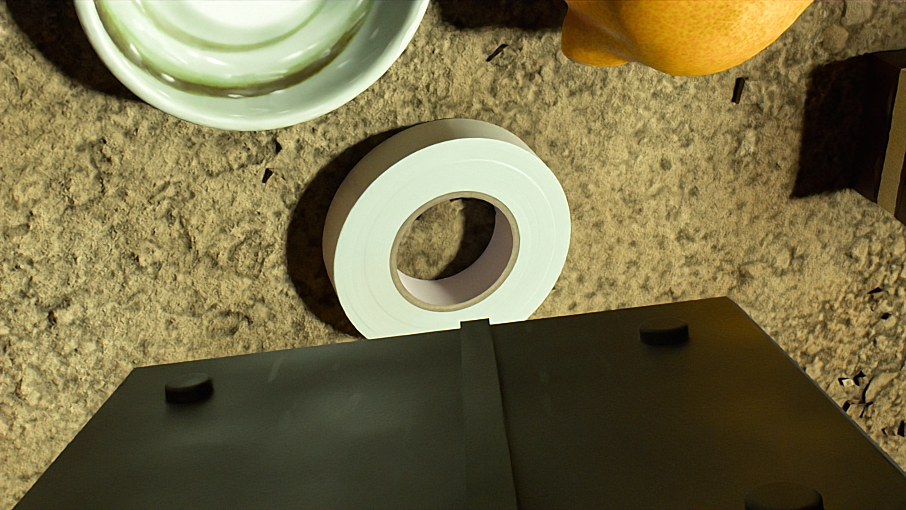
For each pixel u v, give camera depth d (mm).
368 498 105
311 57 316
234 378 147
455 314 358
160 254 338
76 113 315
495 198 347
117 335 343
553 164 367
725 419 112
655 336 137
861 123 398
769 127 389
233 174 336
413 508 101
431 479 107
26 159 316
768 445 104
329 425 125
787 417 110
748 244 404
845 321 432
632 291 396
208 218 339
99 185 325
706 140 383
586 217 379
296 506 105
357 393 135
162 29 302
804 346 431
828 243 416
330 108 311
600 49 305
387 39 311
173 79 302
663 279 398
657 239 391
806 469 98
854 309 431
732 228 400
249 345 358
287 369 148
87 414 350
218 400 139
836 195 409
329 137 340
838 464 98
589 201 377
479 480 98
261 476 113
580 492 100
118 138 321
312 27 316
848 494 93
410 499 103
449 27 340
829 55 385
